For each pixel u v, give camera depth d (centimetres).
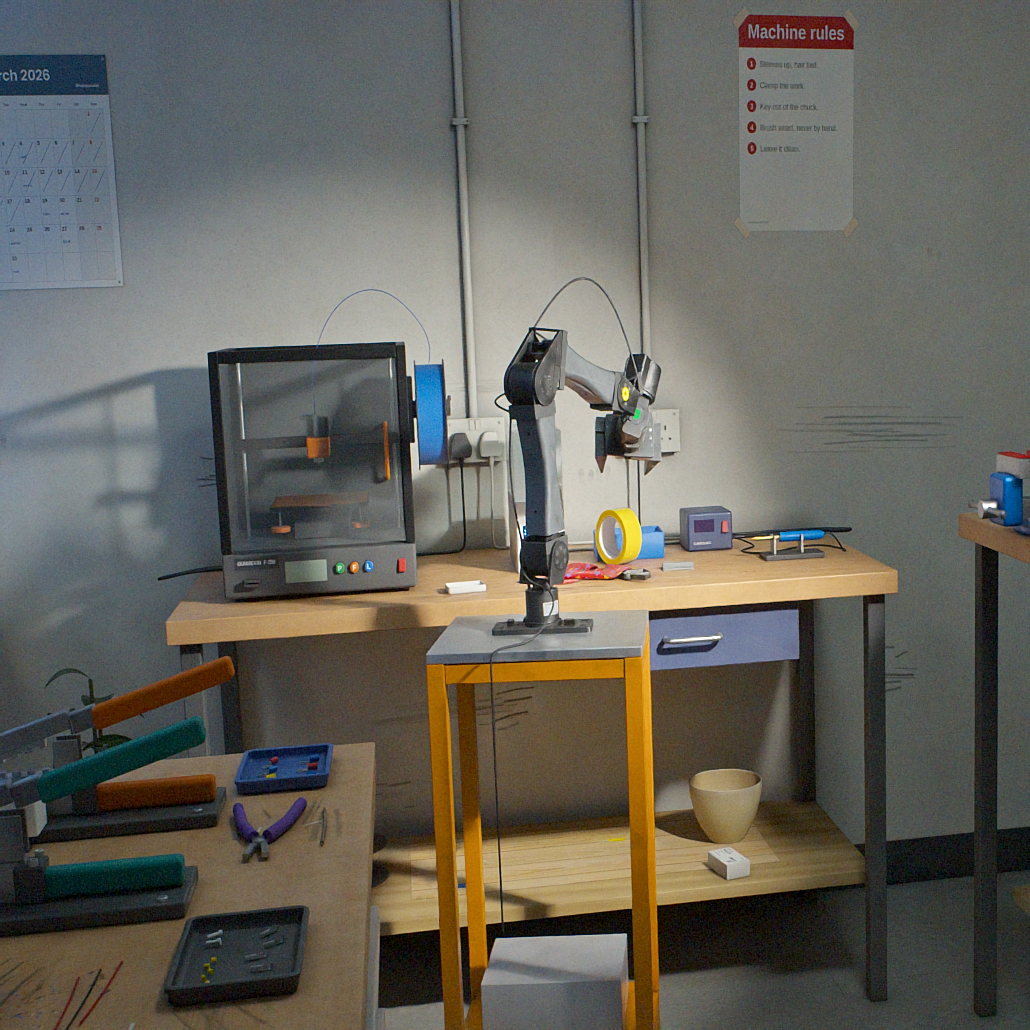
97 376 371.3
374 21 372.2
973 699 427.7
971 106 403.9
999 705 429.4
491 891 358.5
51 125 361.3
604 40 383.3
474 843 324.0
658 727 411.1
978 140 405.5
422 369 351.5
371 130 375.6
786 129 395.2
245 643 387.0
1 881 141.3
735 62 390.4
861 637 418.7
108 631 380.1
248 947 133.0
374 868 375.2
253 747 391.0
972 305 411.6
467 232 381.5
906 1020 349.6
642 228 389.6
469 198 382.4
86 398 371.5
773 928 403.4
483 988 301.9
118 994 125.5
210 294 373.7
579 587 335.4
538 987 302.0
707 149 392.1
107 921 139.7
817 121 396.5
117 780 184.1
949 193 406.0
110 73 362.4
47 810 166.3
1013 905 413.0
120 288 369.5
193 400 376.4
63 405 370.7
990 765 341.3
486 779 403.9
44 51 359.0
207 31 365.3
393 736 397.6
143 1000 124.2
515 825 407.2
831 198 400.0
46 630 377.2
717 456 403.8
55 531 374.4
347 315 380.6
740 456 405.0
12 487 371.1
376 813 399.5
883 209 403.2
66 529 374.8
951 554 420.4
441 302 384.6
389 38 373.4
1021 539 303.8
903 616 420.2
